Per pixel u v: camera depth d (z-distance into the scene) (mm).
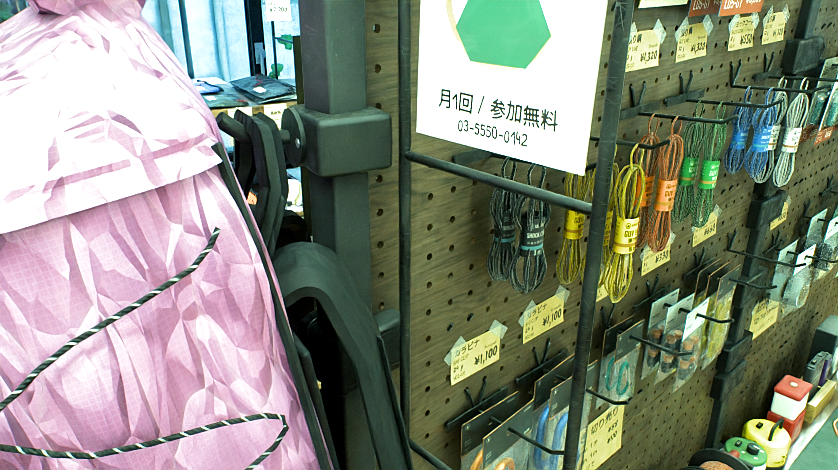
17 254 254
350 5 383
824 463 1180
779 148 937
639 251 768
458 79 374
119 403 278
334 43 383
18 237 252
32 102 250
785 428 1205
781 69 889
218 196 285
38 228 253
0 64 263
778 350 1326
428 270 518
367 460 514
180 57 5516
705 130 729
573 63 317
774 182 887
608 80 300
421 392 558
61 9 277
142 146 264
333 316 377
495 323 605
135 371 278
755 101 876
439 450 601
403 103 408
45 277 259
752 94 862
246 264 296
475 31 357
